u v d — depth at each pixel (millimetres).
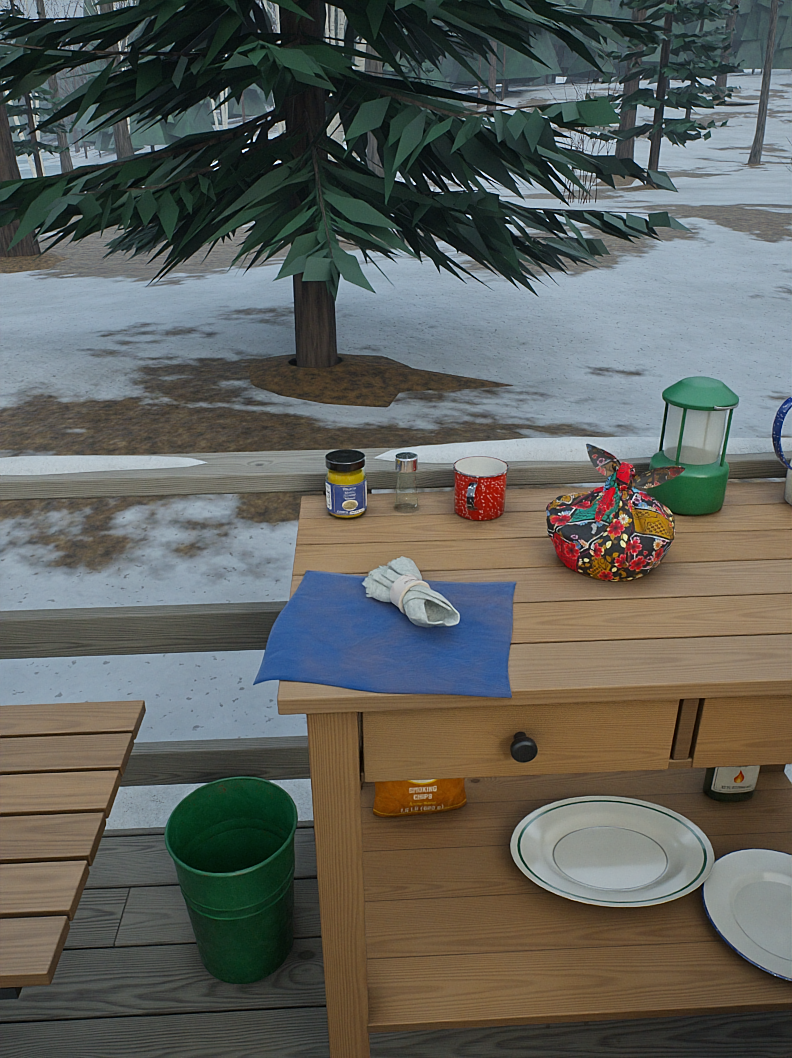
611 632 1029
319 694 922
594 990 1246
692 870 1414
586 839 1502
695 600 1097
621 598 1107
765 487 1440
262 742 1705
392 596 1062
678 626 1040
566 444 1468
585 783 1642
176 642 1566
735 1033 1456
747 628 1034
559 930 1340
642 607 1082
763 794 1609
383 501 1404
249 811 1626
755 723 997
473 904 1387
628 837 1505
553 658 980
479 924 1352
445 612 1042
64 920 772
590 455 1125
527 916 1365
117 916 1689
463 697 927
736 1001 1227
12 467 1428
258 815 1626
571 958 1294
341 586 1139
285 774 1721
